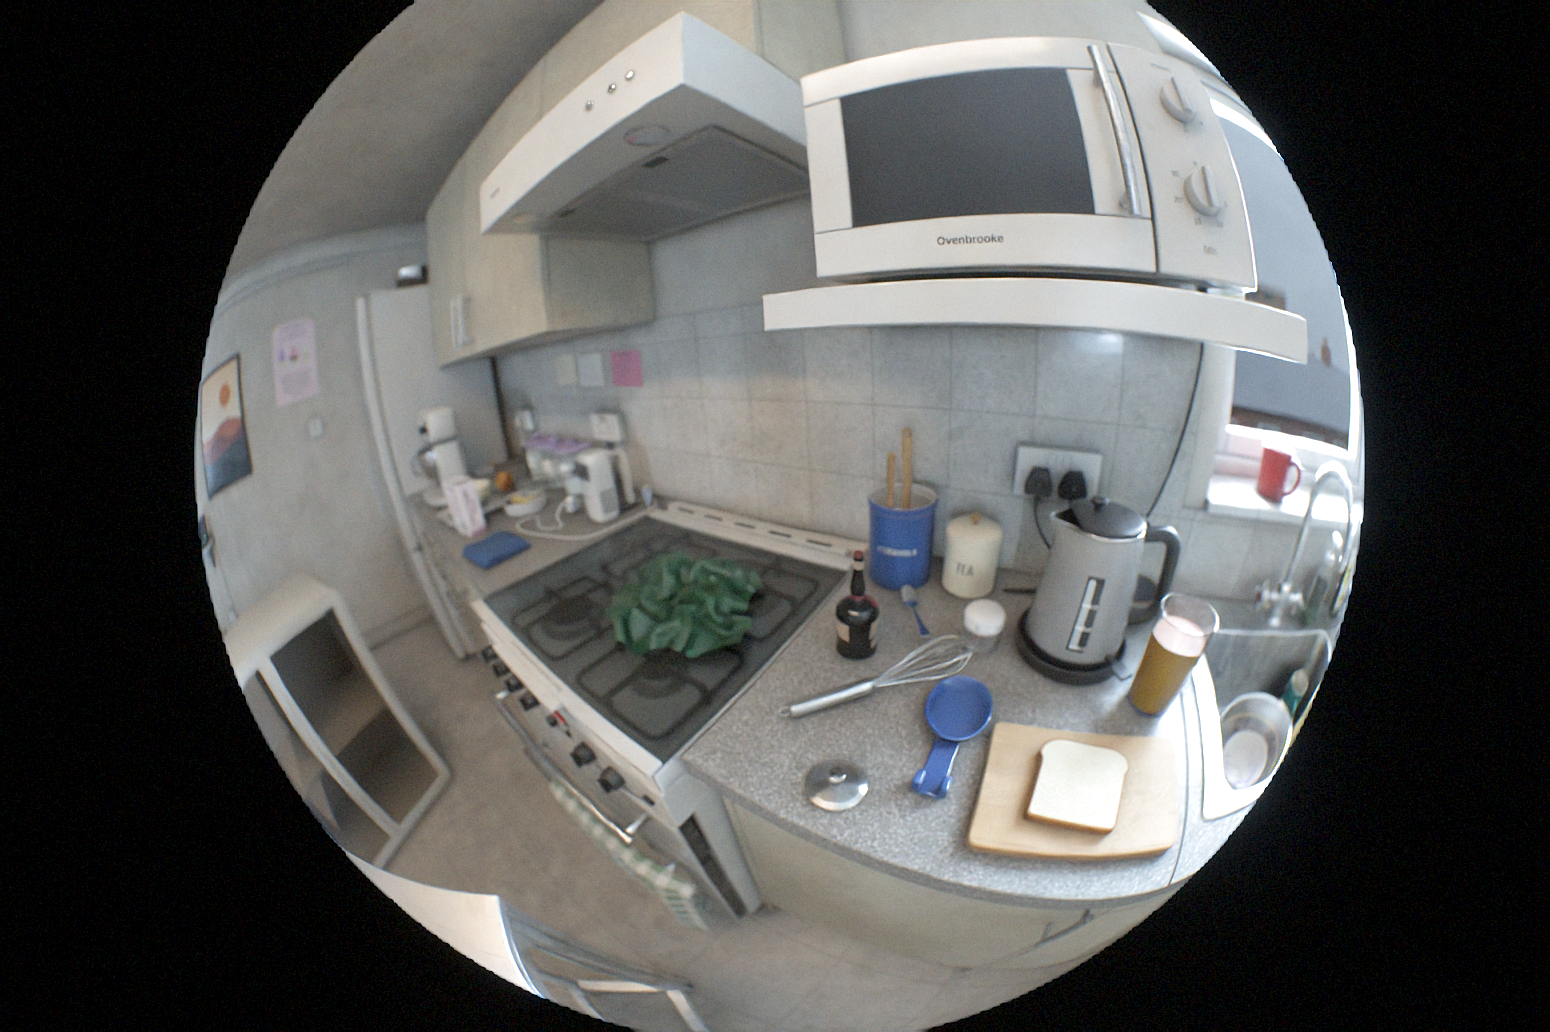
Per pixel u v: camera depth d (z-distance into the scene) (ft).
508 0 1.363
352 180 2.705
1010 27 1.347
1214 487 1.687
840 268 1.337
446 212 3.572
